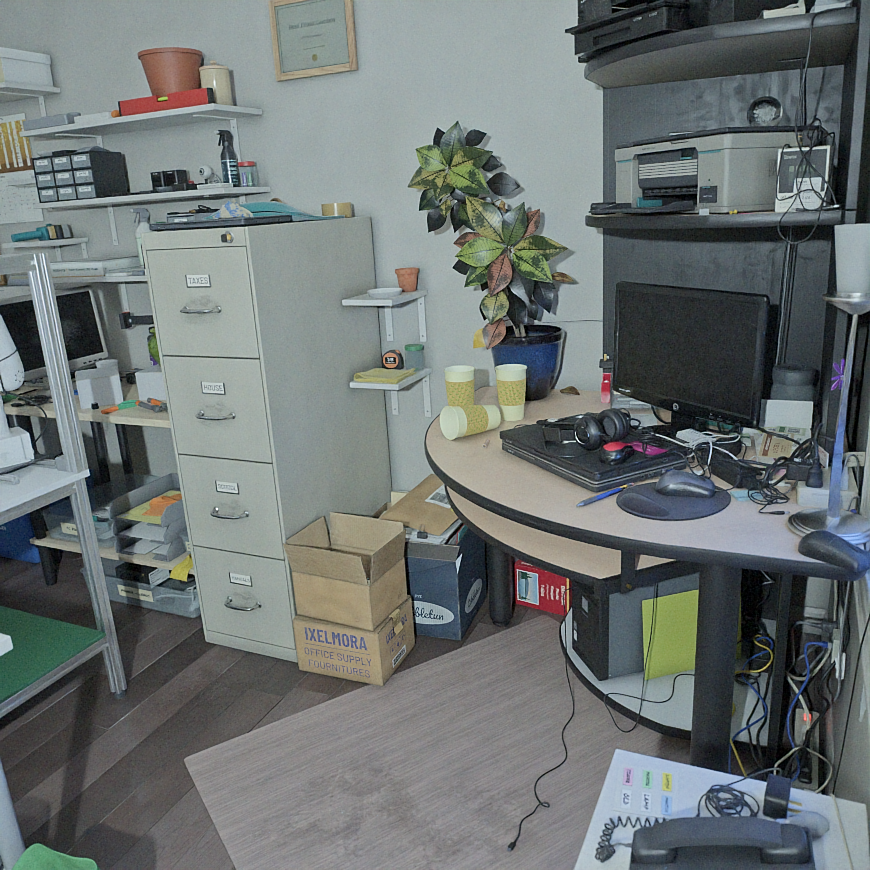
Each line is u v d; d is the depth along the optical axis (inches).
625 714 77.58
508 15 89.68
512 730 81.12
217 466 91.82
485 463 73.16
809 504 59.16
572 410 89.22
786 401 75.07
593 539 57.06
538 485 66.84
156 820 71.57
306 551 88.03
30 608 112.88
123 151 118.20
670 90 82.06
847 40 61.85
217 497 93.25
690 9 61.65
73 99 119.35
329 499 98.95
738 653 84.24
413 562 97.07
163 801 73.90
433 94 96.00
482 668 92.24
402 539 91.61
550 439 70.42
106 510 124.18
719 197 63.19
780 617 66.26
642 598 80.04
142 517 109.20
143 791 75.34
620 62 67.65
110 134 117.90
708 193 64.17
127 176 119.25
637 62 68.10
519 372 84.75
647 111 83.58
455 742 79.79
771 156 63.07
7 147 127.67
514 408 85.99
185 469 94.14
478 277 89.63
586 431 67.30
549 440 70.56
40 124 110.40
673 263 86.98
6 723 86.77
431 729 82.03
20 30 119.84
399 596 93.17
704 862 35.25
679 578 80.61
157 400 103.36
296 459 91.66
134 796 74.73
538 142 92.45
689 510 59.39
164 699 89.78
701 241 85.11
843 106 70.99
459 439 80.94
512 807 70.72
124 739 83.15
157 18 109.07
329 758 78.48
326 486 98.09
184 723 85.30
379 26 96.32
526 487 66.55
